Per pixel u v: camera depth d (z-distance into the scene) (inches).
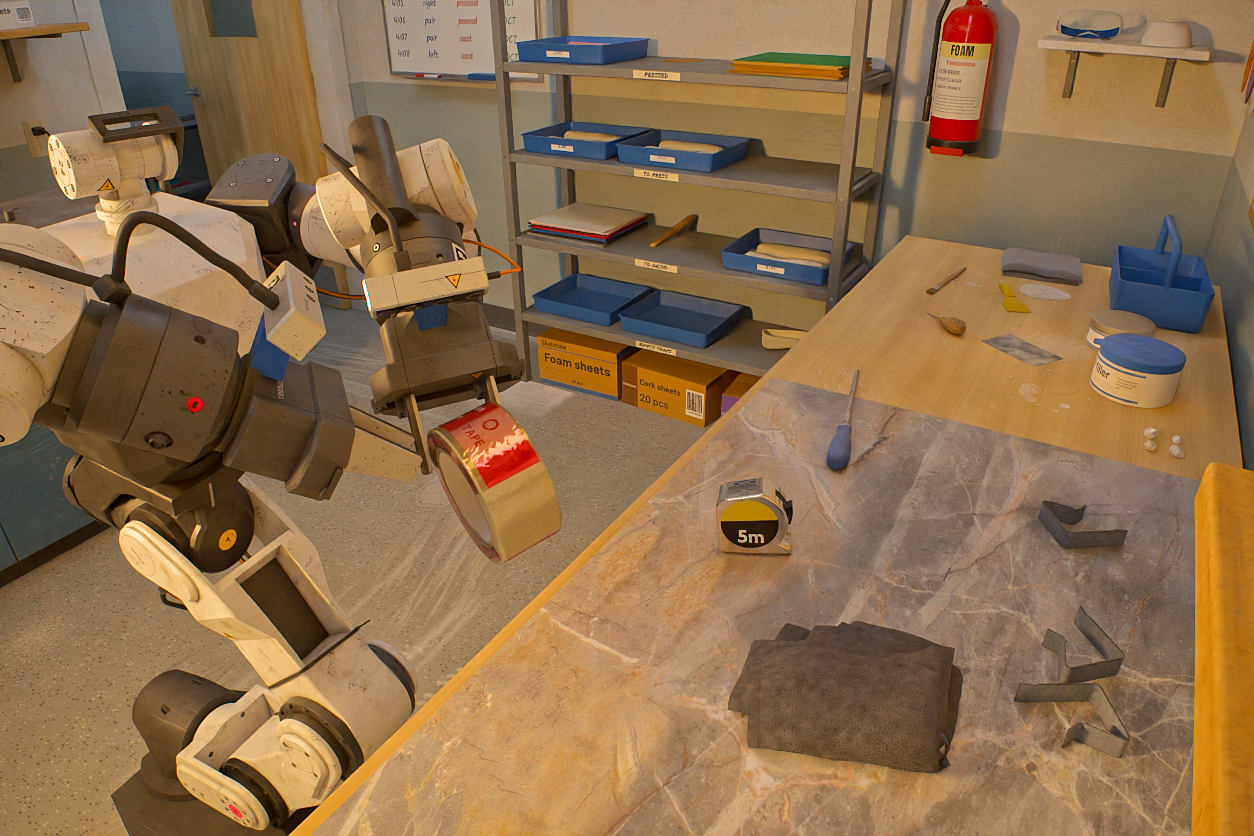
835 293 95.78
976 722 27.54
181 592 41.11
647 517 38.22
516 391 126.74
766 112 106.60
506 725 27.82
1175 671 29.19
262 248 41.35
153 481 38.05
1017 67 89.19
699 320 119.81
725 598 33.30
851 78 84.38
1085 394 48.45
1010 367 51.76
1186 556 34.94
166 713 55.58
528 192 132.68
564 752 26.83
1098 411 46.60
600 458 109.49
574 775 26.05
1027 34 87.26
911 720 25.93
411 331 25.66
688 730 27.56
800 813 24.71
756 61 90.52
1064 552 35.42
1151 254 63.08
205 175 177.13
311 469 19.44
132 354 17.47
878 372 51.31
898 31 92.11
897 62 94.19
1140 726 27.10
